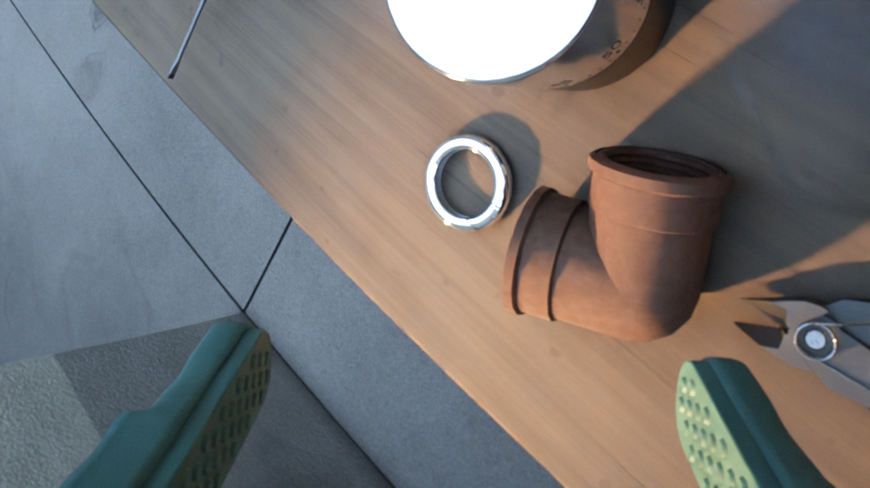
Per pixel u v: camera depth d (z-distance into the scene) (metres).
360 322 1.258
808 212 0.179
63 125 2.060
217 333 0.128
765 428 0.094
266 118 0.329
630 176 0.178
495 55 0.181
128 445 0.093
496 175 0.241
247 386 0.119
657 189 0.173
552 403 0.220
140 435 0.095
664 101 0.212
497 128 0.251
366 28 0.297
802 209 0.180
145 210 1.735
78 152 1.984
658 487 0.193
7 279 2.222
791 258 0.180
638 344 0.205
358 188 0.288
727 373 0.108
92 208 1.902
